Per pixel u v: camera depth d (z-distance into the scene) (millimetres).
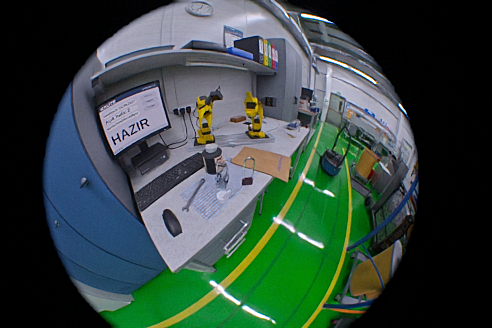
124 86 334
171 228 322
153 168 608
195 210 402
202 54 378
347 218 997
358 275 297
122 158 549
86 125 142
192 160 607
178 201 432
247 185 482
